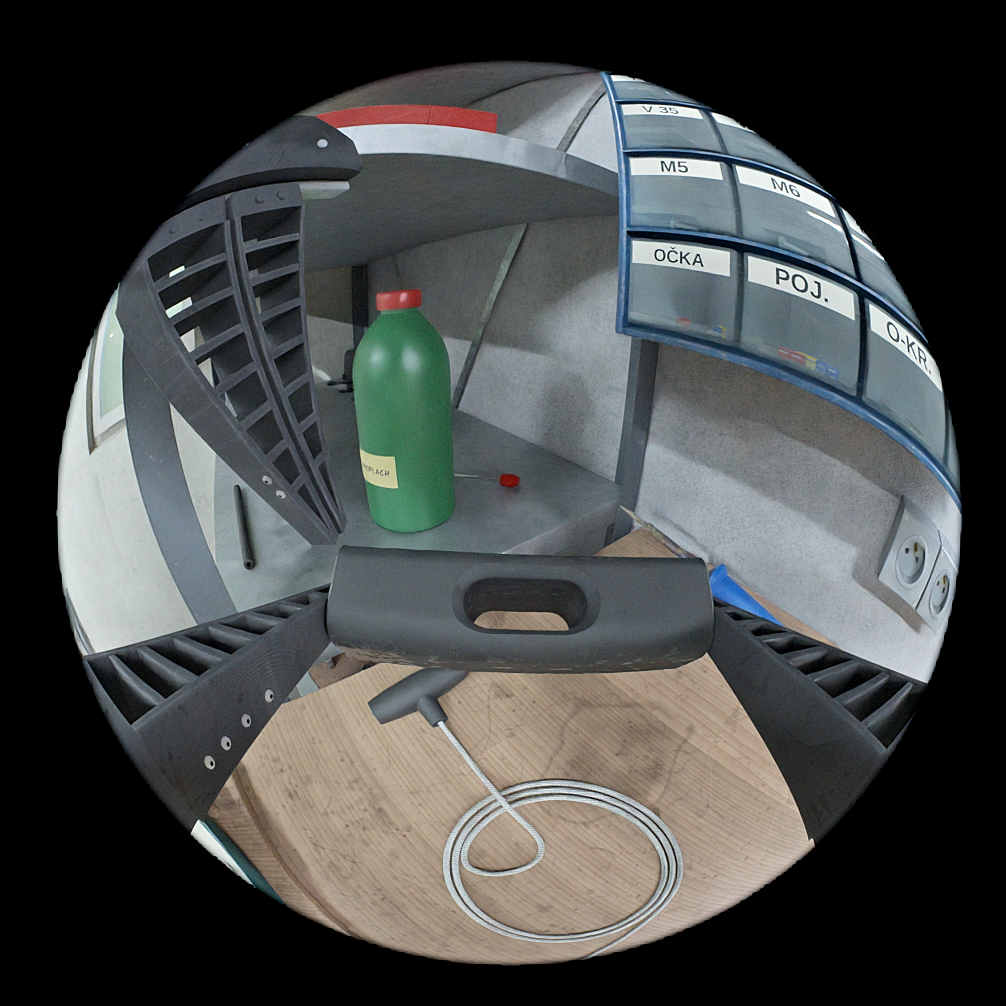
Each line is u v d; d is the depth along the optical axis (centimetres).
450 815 18.1
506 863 15.2
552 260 43.5
